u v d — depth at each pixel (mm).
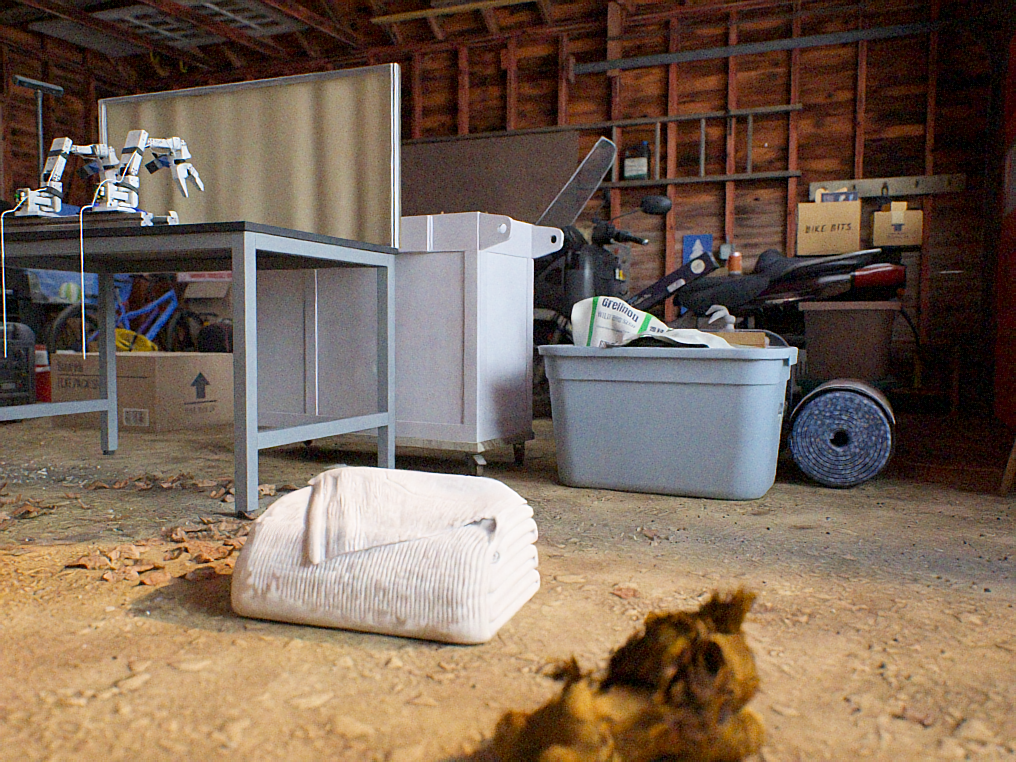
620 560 1908
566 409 2742
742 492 2562
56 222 2525
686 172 6185
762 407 2526
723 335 2977
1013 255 4677
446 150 6704
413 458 3388
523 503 1633
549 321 4977
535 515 2370
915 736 1090
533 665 1305
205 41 7126
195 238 2323
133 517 2302
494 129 6736
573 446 2748
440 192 6709
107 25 6611
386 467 2960
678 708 971
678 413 2598
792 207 5832
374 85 2980
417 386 3024
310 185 3110
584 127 6285
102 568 1826
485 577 1394
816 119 5838
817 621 1517
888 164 5687
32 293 6604
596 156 6434
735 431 2538
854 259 4263
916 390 5350
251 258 2287
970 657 1354
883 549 2034
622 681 1073
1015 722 1131
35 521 2265
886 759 1033
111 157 2814
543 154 6394
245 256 2265
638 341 2774
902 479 2983
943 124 5553
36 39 7173
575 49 6457
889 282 4190
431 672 1279
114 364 3457
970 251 5529
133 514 2339
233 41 6819
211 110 3248
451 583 1384
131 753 1033
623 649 1070
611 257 4849
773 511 2433
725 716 994
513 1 6214
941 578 1790
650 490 2668
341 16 6910
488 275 2954
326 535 1488
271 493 2636
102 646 1381
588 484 2747
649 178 6215
